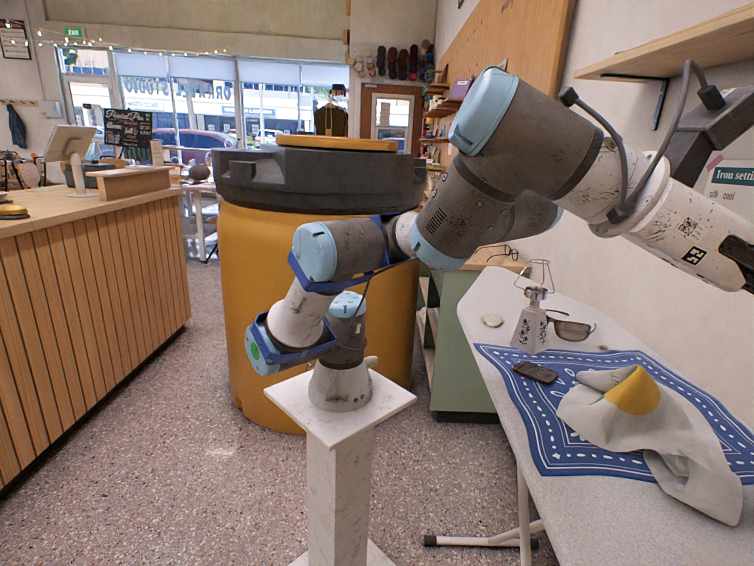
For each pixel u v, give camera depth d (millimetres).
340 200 1506
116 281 1938
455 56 3546
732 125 293
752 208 693
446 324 1768
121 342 1998
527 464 514
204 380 2179
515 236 405
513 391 663
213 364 2334
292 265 533
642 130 1002
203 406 1972
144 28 7337
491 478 1644
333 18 7441
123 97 7814
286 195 1486
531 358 773
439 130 4370
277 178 1484
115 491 1485
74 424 1771
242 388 1872
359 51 5766
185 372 2241
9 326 1385
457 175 326
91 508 1414
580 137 290
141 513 1407
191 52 7496
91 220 1752
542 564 1314
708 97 297
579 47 1356
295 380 861
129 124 6709
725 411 643
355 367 771
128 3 7319
